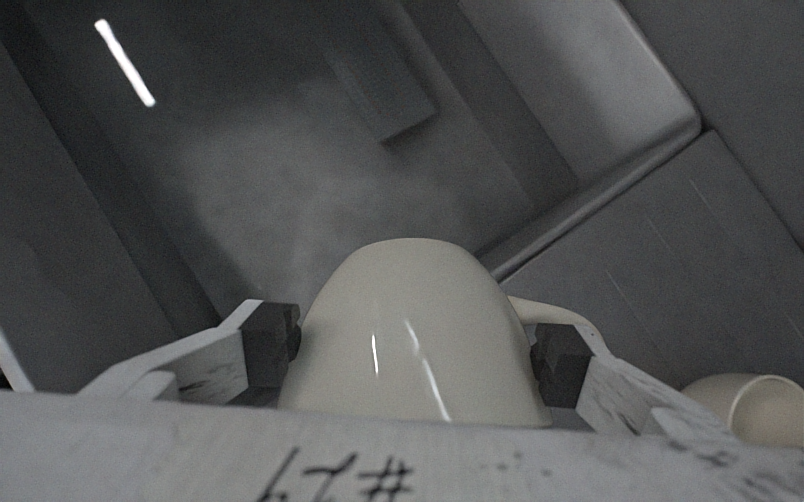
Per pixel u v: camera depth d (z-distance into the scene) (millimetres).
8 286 256
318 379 90
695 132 377
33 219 320
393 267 107
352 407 82
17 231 295
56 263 315
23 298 262
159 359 71
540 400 98
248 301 97
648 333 321
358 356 89
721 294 345
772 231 372
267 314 92
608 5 397
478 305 102
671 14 362
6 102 388
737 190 373
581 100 496
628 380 78
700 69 367
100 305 336
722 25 333
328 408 84
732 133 373
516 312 122
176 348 75
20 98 419
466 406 82
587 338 93
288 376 102
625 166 457
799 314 358
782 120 333
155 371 68
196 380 77
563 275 316
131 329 357
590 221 332
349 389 85
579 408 90
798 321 354
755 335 343
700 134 400
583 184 572
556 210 478
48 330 266
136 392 62
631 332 318
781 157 349
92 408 50
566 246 322
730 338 337
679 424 65
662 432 65
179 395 69
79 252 353
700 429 65
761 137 354
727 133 377
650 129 434
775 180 364
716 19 334
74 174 431
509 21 529
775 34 306
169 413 51
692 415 68
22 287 267
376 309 96
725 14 327
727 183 372
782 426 286
